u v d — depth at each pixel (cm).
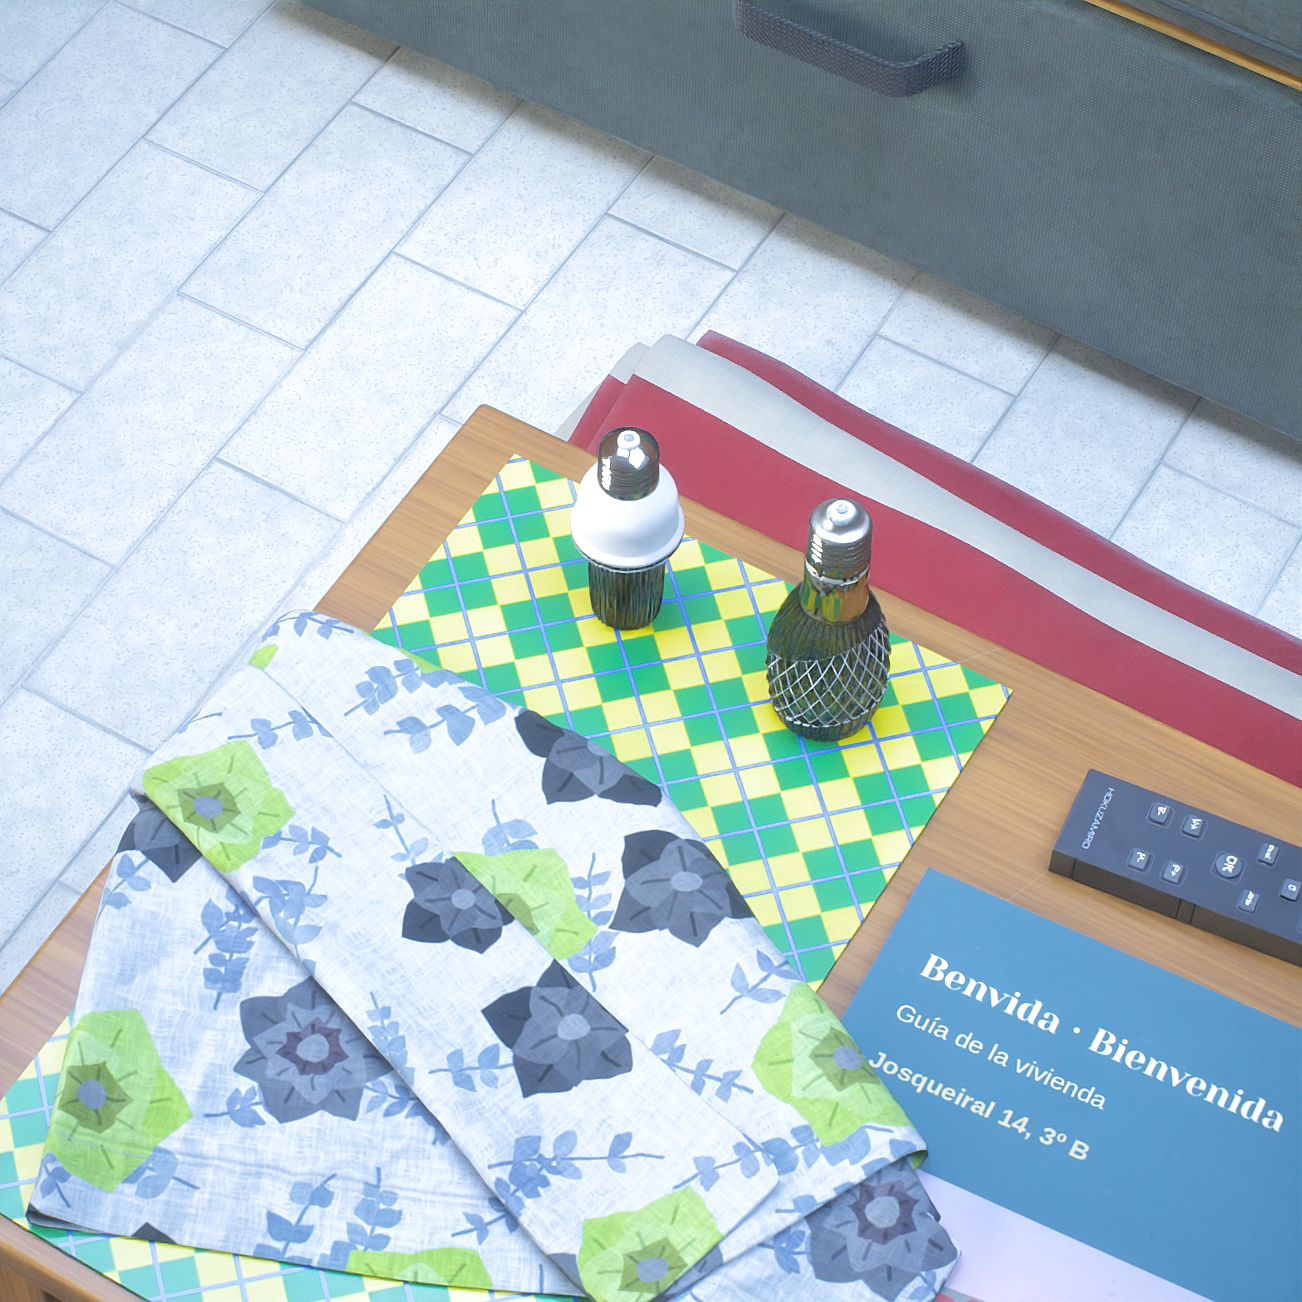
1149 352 213.0
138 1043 141.3
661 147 223.8
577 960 143.8
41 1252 136.2
